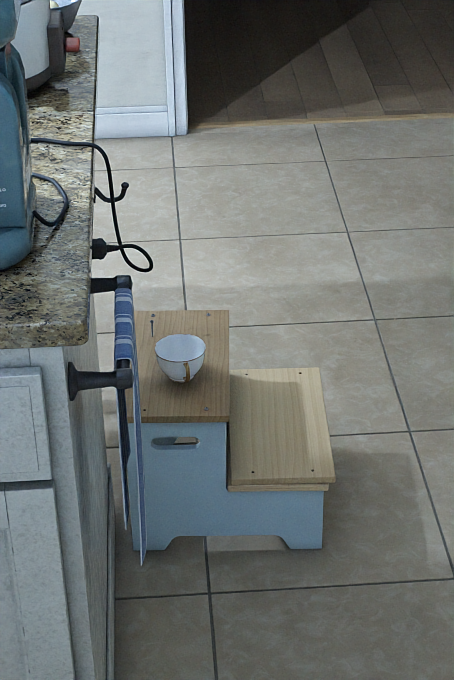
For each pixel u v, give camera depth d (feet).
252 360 10.017
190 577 8.011
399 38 15.912
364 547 8.218
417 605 7.782
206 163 12.996
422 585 7.924
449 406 9.476
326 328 10.387
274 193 12.415
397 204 12.187
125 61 13.140
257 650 7.496
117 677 7.339
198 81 14.827
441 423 9.304
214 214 12.068
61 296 4.977
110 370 9.928
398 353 10.071
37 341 4.849
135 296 10.845
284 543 8.260
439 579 7.977
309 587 7.934
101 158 13.128
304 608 7.774
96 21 7.598
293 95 14.442
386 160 12.997
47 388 4.985
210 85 14.721
